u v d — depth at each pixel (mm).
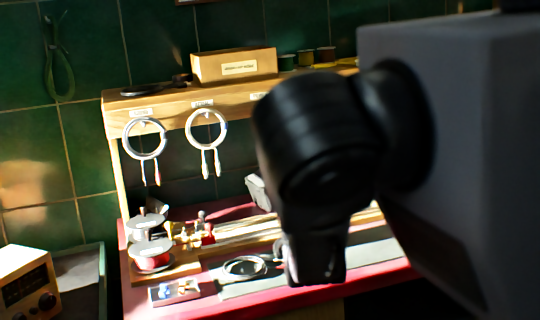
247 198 1587
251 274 1110
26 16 1352
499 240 406
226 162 1588
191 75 1428
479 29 375
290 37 1555
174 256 1210
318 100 435
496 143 384
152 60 1462
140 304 1068
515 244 412
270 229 1308
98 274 1355
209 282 1126
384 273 1103
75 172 1473
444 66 410
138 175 1524
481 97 377
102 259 1402
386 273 1104
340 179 429
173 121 1263
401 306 1404
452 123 412
